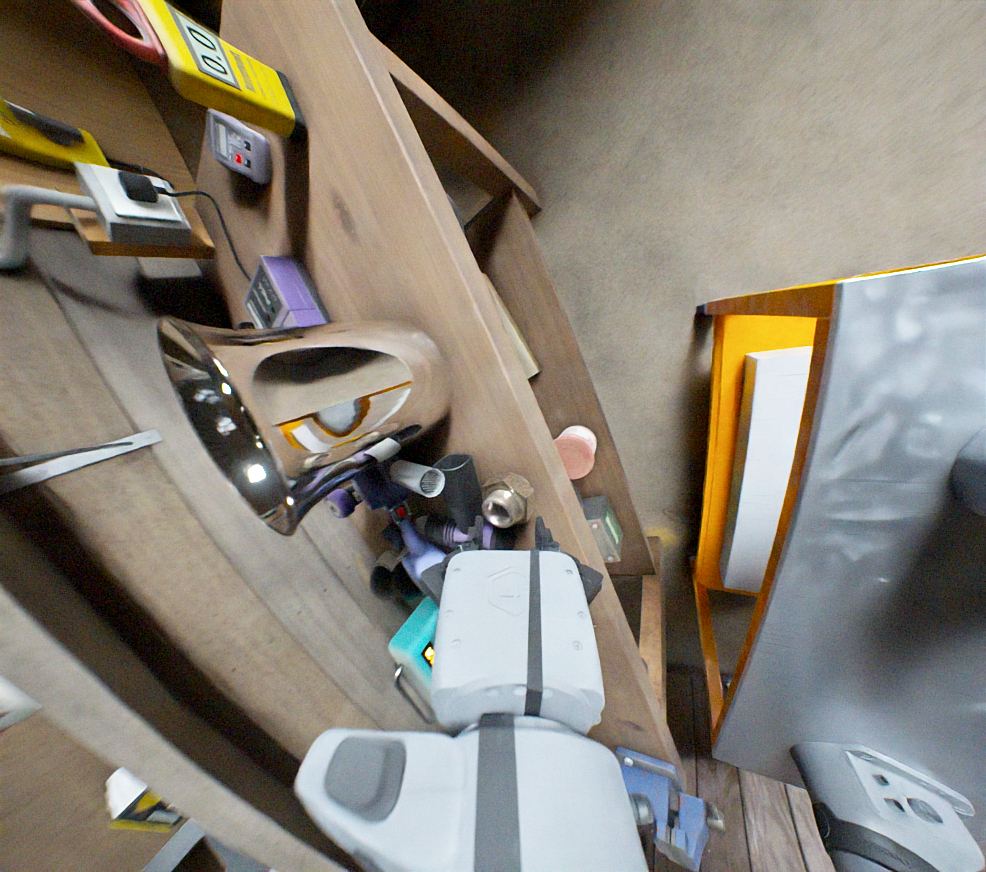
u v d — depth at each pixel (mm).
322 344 219
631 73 643
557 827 67
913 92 454
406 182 257
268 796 369
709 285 785
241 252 436
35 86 371
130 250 380
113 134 433
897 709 333
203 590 453
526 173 873
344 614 636
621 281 891
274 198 347
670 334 891
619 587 1493
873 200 543
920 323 194
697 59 574
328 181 296
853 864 320
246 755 431
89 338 393
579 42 655
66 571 330
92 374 390
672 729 1287
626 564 1103
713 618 1286
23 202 279
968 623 255
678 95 624
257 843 296
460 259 278
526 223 744
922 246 533
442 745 90
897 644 302
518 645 136
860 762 383
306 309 360
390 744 92
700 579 999
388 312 340
